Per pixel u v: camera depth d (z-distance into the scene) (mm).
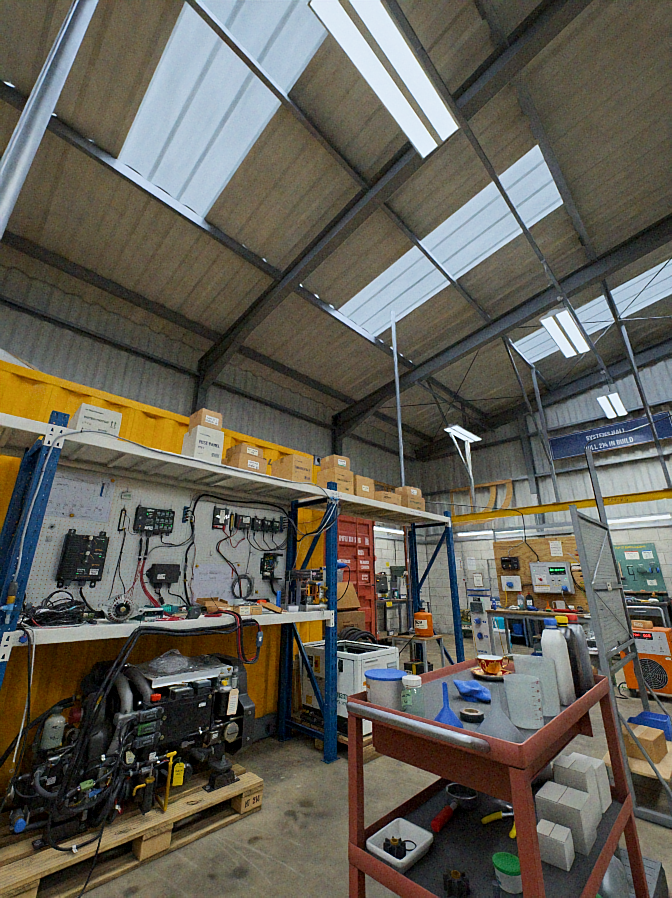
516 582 5694
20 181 1797
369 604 6378
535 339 7599
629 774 2111
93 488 2562
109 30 3181
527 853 730
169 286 5581
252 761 2703
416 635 4227
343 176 4433
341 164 4131
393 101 2578
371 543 6724
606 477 7956
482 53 3586
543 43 3172
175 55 3395
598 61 3699
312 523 4024
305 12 3239
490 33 3444
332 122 3967
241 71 3541
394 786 2378
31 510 1818
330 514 3287
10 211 1748
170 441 3121
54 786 1747
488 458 9886
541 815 1066
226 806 2156
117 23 3150
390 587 8834
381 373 8082
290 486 3028
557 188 4819
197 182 4368
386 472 10155
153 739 1883
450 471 10561
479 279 6022
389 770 2582
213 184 4405
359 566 6371
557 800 1059
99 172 4152
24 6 3024
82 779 1864
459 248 5523
